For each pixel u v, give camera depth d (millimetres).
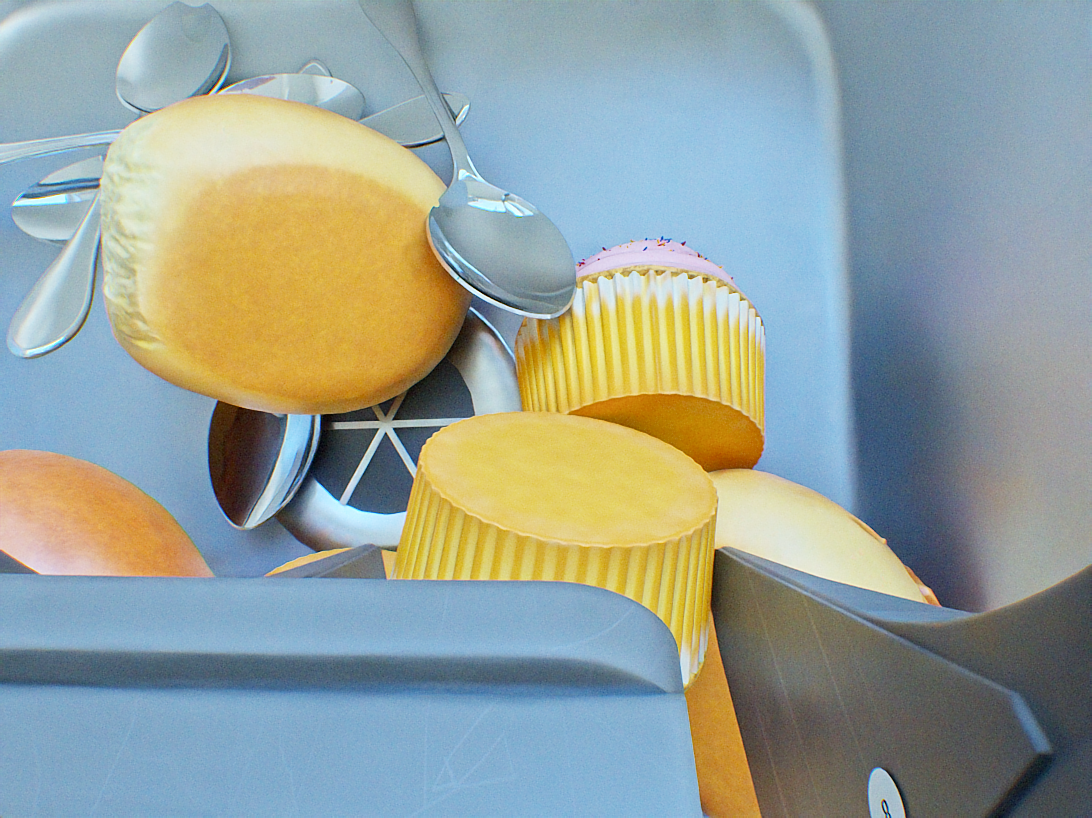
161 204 155
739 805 170
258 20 242
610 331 169
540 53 237
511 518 123
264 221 164
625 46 236
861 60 214
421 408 229
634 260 183
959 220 171
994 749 59
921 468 190
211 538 229
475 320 230
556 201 233
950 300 175
